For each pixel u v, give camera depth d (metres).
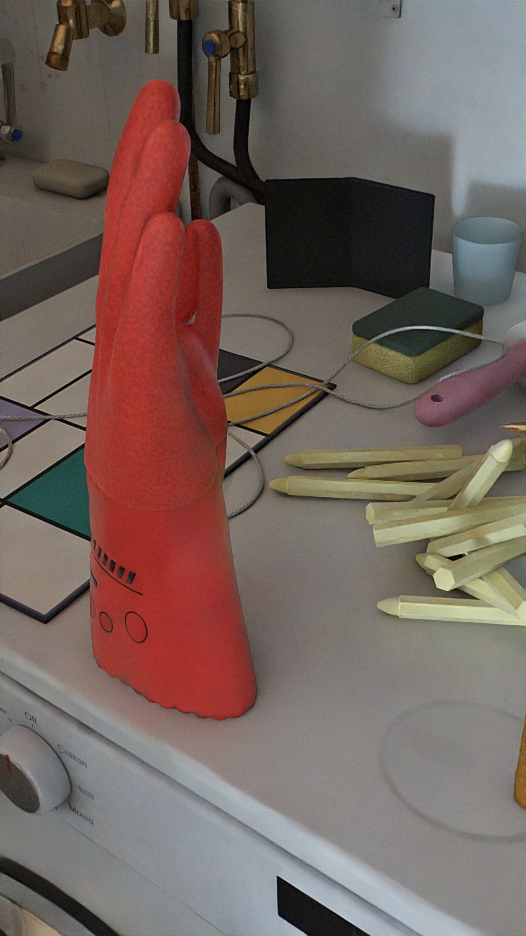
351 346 0.908
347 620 0.635
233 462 0.766
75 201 1.348
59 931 0.715
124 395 0.475
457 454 0.755
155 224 0.438
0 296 1.176
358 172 1.182
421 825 0.517
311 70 1.159
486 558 0.597
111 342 0.489
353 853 0.505
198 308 0.566
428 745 0.557
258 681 0.596
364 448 0.760
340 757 0.552
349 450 0.757
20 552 0.689
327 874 0.516
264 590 0.658
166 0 1.233
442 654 0.610
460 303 0.895
